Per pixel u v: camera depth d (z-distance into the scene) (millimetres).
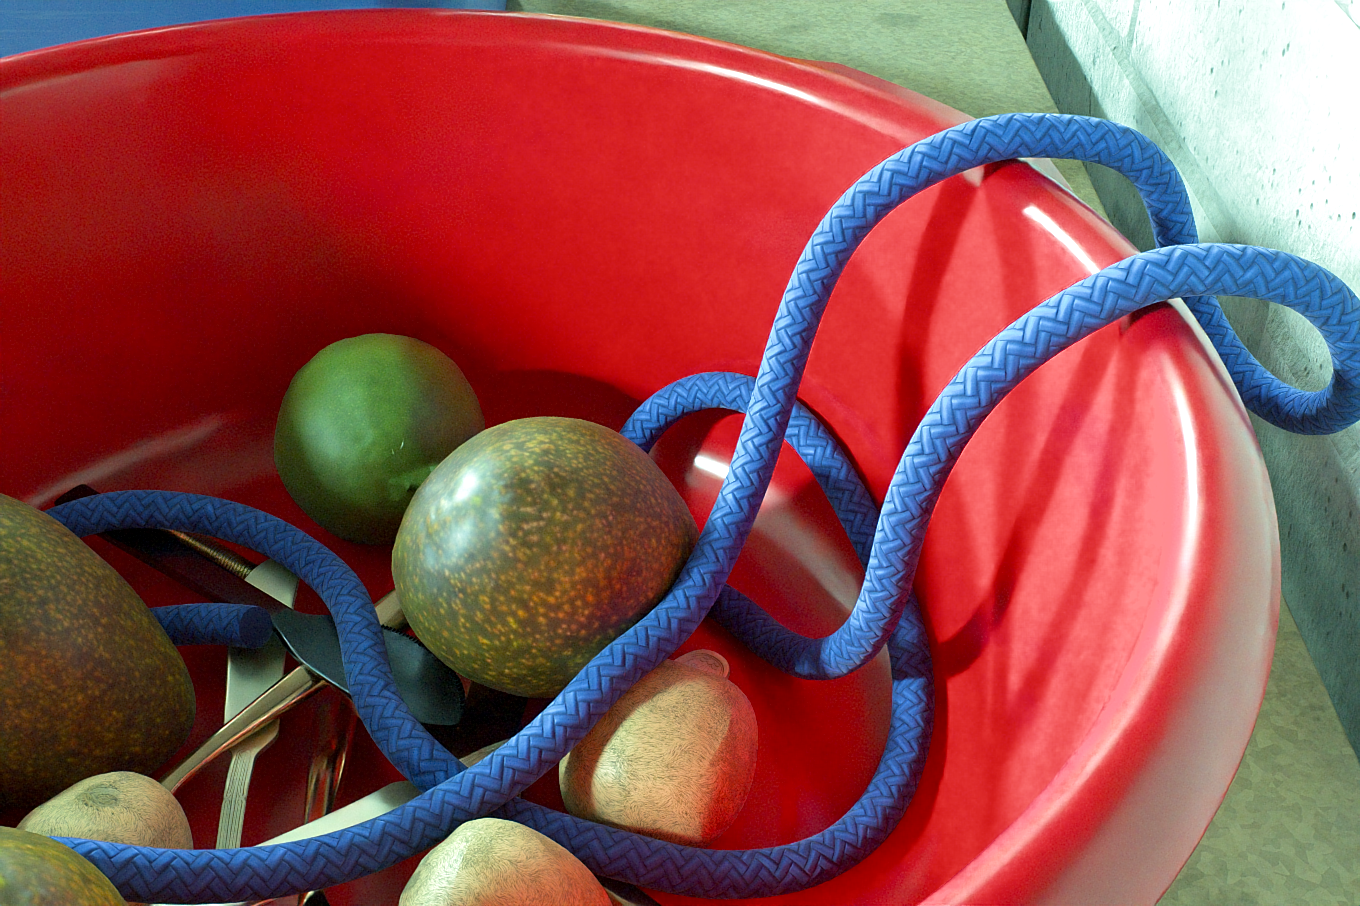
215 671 433
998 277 390
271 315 498
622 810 364
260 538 438
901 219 419
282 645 414
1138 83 749
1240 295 337
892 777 393
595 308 497
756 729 384
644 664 373
